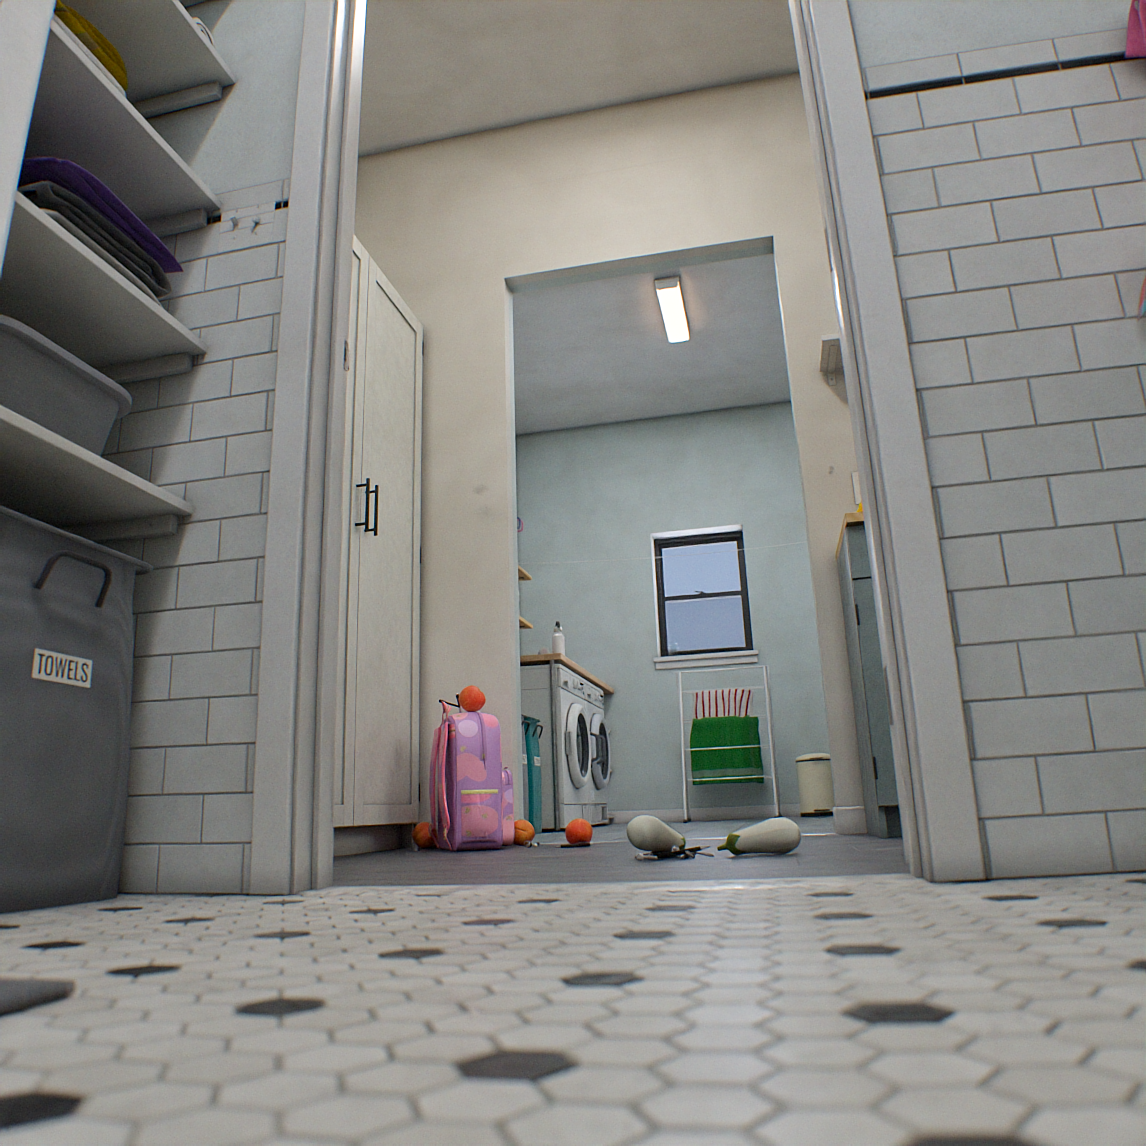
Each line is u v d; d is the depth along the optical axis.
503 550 3.217
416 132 3.707
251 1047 0.437
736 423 6.446
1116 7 1.376
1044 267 1.292
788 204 3.314
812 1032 0.431
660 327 5.344
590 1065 0.394
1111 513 1.186
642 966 0.636
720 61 3.392
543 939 0.790
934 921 0.783
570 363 5.742
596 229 3.471
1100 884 0.979
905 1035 0.415
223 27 1.815
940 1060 0.372
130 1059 0.415
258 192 1.664
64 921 0.999
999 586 1.198
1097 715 1.129
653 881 1.349
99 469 1.302
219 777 1.381
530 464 6.726
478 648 3.145
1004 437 1.244
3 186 1.125
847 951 0.656
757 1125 0.312
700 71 3.439
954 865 1.113
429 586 3.246
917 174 1.375
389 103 3.541
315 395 1.530
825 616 2.908
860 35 1.467
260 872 1.314
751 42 3.305
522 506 6.655
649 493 6.460
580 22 3.195
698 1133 0.304
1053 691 1.148
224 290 1.623
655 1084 0.362
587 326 5.304
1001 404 1.257
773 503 6.239
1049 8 1.402
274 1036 0.460
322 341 1.573
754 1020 0.463
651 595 6.268
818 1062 0.380
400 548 3.104
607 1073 0.380
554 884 1.327
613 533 6.444
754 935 0.760
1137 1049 0.363
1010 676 1.165
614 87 3.508
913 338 1.310
